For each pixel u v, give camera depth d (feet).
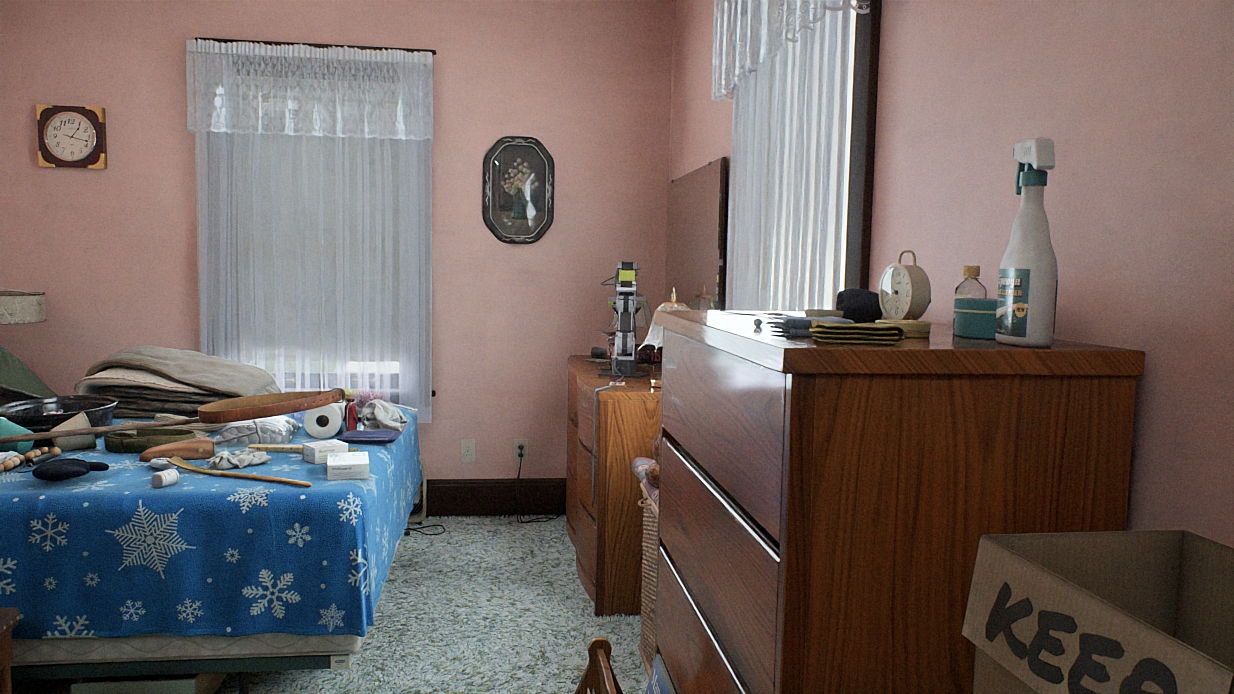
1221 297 3.376
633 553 10.333
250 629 7.541
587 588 10.753
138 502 7.444
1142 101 3.802
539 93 13.926
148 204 13.333
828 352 3.481
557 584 11.451
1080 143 4.206
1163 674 2.309
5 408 9.592
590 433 10.559
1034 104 4.572
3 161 13.025
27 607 7.356
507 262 14.096
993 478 3.662
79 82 13.061
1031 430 3.665
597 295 14.328
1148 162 3.763
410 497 11.270
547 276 14.198
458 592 11.086
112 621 7.397
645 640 9.129
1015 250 3.782
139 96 13.183
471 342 14.136
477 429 14.272
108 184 13.237
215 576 7.506
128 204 13.297
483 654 9.390
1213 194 3.418
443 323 14.053
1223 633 3.128
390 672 8.895
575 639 9.828
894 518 3.621
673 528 5.849
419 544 12.970
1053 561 3.242
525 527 13.924
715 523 4.723
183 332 13.561
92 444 9.092
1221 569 3.138
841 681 3.655
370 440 9.648
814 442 3.548
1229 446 3.332
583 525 10.942
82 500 7.404
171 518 7.436
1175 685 2.267
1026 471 3.678
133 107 13.186
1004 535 3.205
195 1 13.166
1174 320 3.610
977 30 5.127
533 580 11.576
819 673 3.640
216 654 7.660
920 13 5.828
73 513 7.344
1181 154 3.581
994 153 4.938
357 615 7.610
